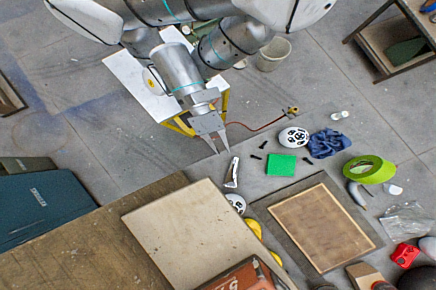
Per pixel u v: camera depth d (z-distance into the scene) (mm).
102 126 1517
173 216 207
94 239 163
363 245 550
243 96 1522
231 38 311
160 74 385
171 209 208
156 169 1494
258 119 1510
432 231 579
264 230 584
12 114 1524
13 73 1547
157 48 336
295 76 1528
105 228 182
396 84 1517
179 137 1507
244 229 206
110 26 297
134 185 1488
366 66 1528
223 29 310
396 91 1514
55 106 1529
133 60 682
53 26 1568
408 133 1494
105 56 1550
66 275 127
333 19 1552
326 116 602
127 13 267
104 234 176
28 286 107
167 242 206
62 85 1538
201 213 207
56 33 1564
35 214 993
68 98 1532
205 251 205
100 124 1518
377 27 1386
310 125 601
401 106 1507
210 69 411
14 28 1569
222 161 597
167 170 1492
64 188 1260
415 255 558
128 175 1493
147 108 671
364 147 596
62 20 303
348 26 1548
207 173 595
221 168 595
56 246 134
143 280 177
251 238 205
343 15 1553
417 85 1515
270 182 592
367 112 1506
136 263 184
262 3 196
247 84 1527
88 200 1364
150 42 439
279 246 580
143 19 275
